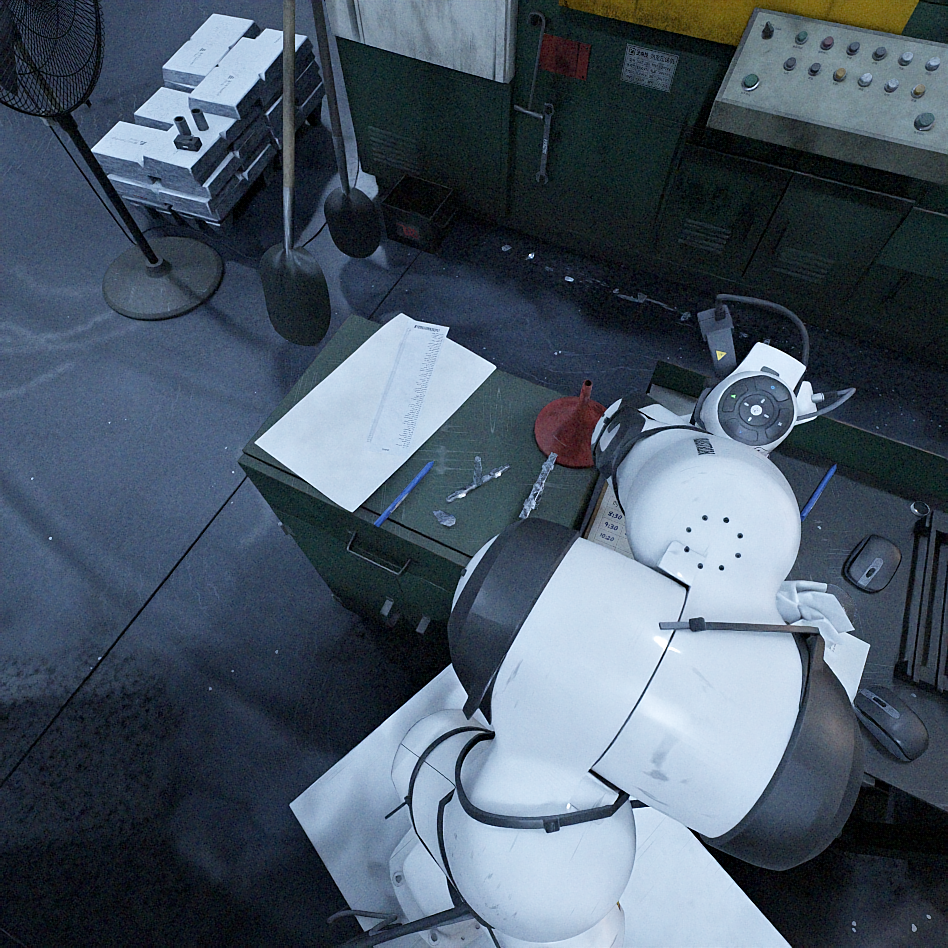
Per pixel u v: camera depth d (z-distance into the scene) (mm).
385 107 2316
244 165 2484
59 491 1971
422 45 2034
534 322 2316
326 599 1790
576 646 287
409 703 927
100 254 2501
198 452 2040
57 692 1671
